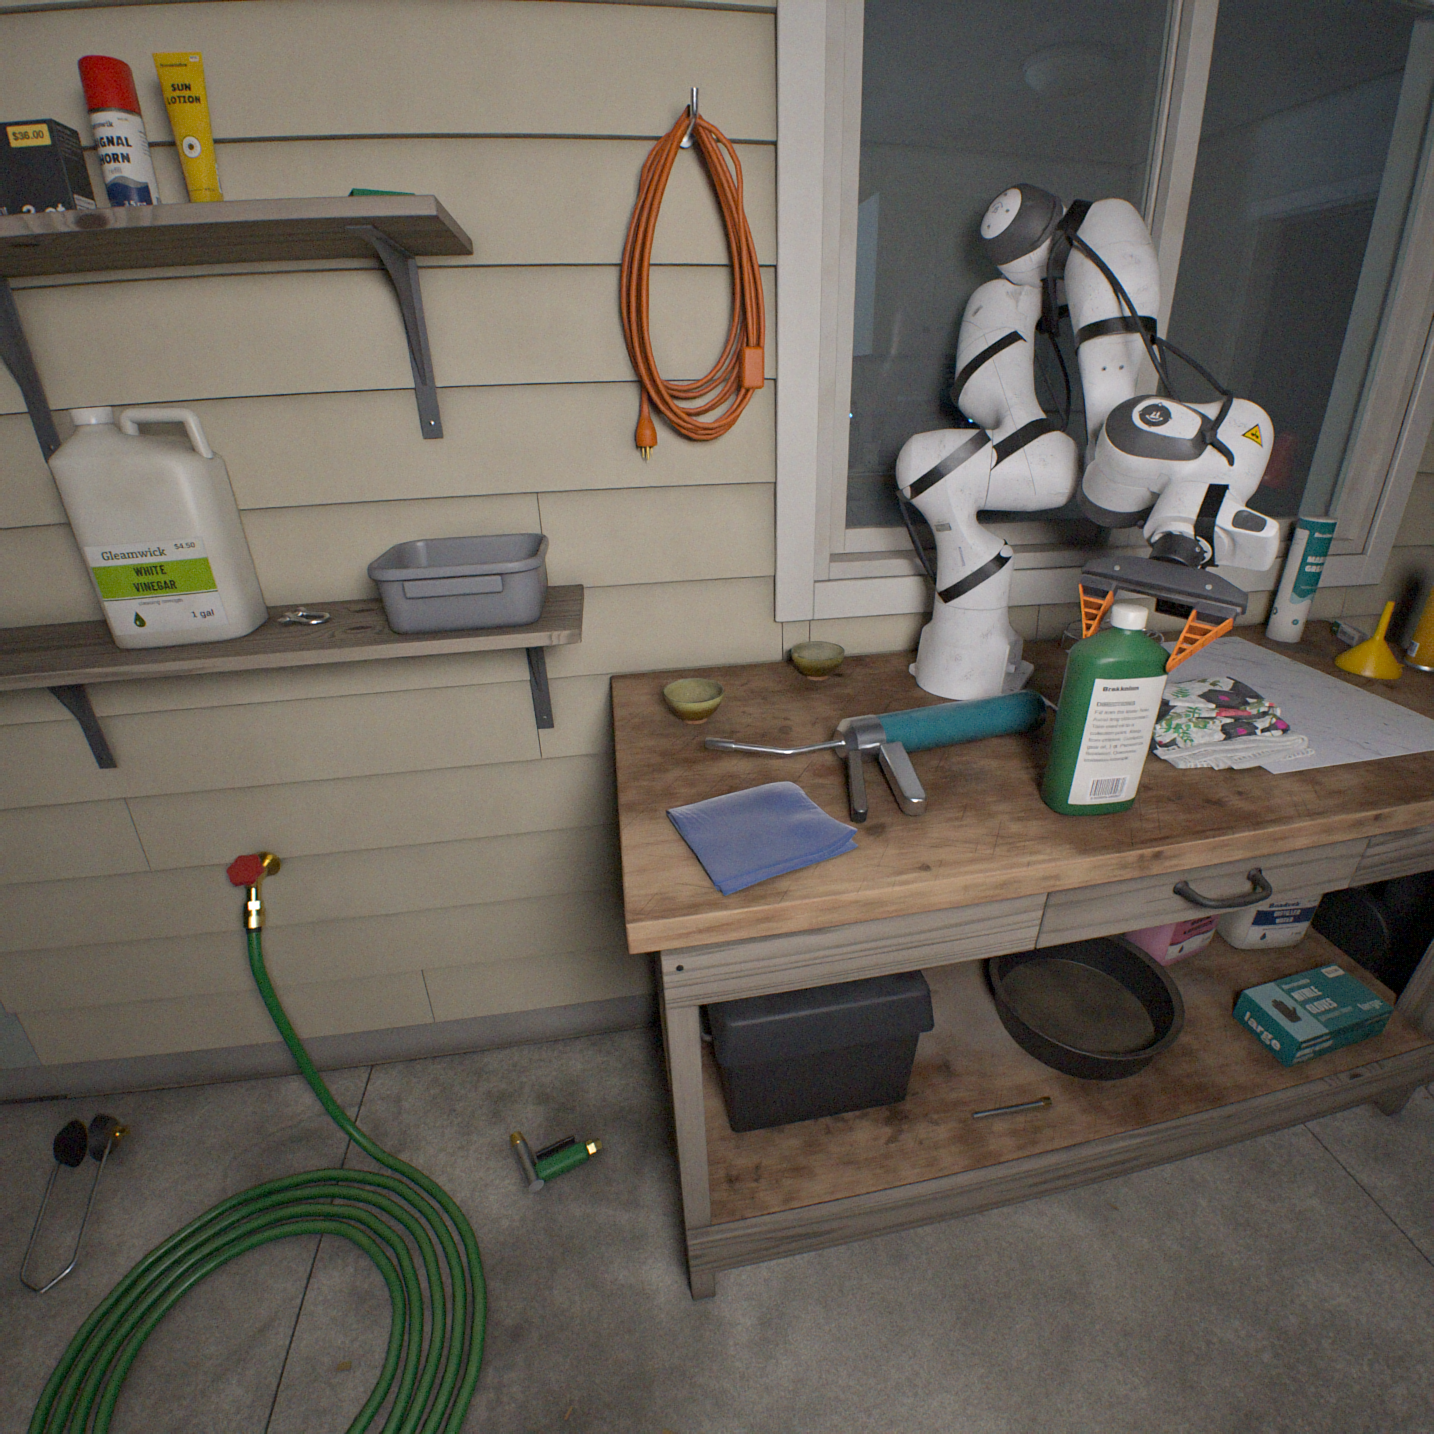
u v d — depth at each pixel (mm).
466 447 1005
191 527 825
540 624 923
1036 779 850
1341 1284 1022
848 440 1147
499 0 800
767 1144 1078
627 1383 958
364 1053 1453
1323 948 1412
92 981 1261
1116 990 1334
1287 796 801
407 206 679
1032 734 959
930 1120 1108
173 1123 1319
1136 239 805
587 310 961
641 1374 968
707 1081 1183
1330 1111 1164
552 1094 1398
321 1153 1275
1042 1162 1036
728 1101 1078
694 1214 949
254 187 830
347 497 997
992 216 906
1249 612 1381
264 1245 1120
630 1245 1135
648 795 833
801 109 883
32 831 1123
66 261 753
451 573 855
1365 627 1471
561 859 1335
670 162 829
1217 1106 1104
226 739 1121
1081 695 718
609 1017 1531
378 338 926
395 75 807
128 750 1097
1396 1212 1113
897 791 799
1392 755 879
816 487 1103
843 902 667
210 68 768
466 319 938
